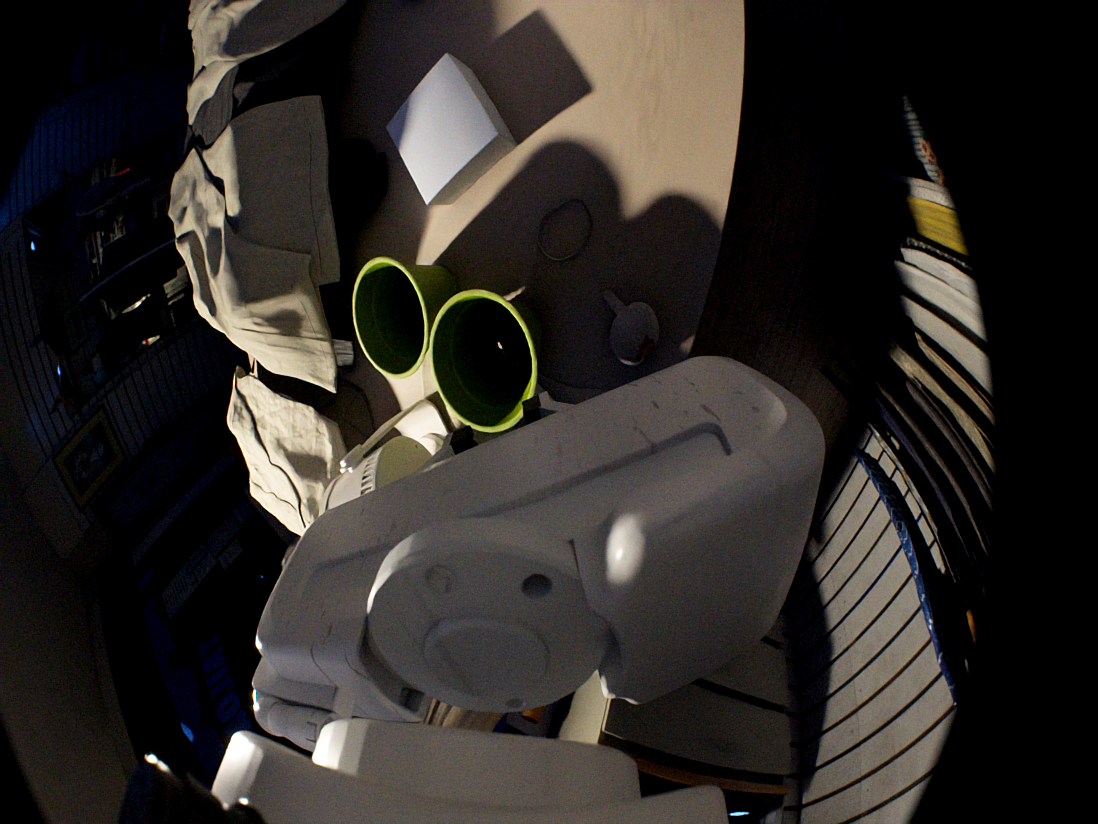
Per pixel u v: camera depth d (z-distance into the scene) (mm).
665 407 75
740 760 413
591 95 183
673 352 273
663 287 248
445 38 194
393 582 58
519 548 51
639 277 257
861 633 290
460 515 84
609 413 87
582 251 275
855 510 453
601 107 186
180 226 321
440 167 246
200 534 1685
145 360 1368
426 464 143
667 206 207
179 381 1745
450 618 60
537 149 239
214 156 240
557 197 258
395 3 171
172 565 1438
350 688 69
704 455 58
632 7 103
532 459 88
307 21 145
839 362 401
